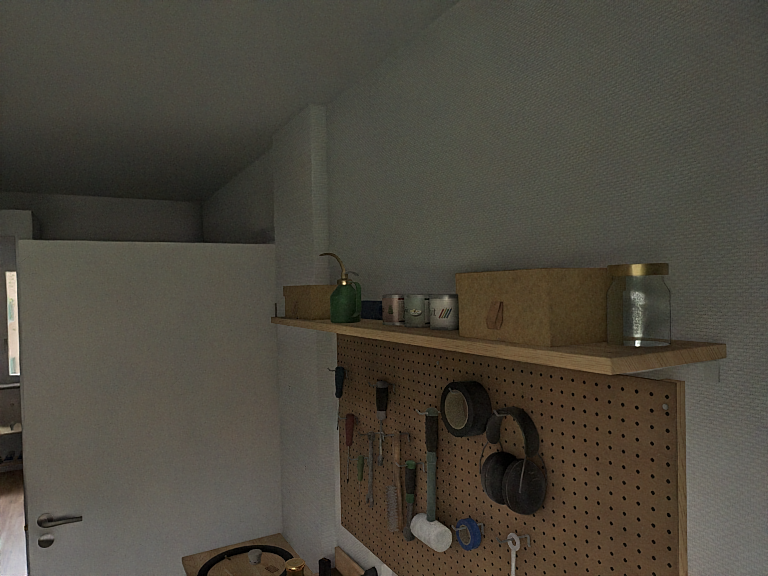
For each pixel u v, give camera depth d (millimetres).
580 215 951
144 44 1412
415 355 1393
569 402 952
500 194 1131
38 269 1969
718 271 747
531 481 967
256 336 2363
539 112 1029
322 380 1912
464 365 1213
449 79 1275
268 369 2389
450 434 1268
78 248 2031
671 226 805
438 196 1328
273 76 1643
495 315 820
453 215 1277
